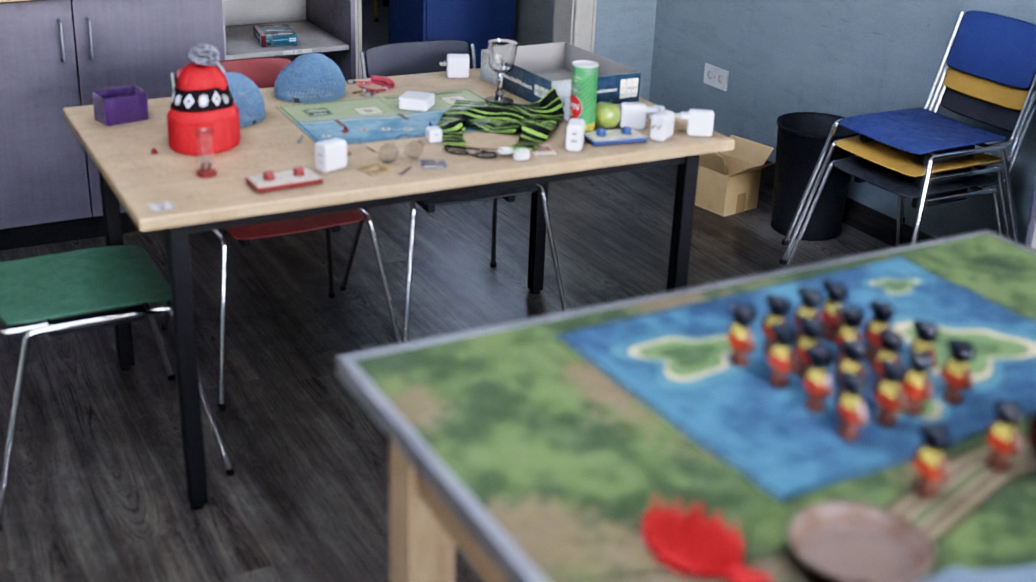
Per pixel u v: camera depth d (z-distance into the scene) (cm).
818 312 183.9
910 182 386.2
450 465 141.7
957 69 407.8
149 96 422.6
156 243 435.5
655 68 579.8
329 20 468.8
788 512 135.4
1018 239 395.5
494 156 294.0
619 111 319.8
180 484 296.9
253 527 282.1
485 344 170.5
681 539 126.8
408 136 307.9
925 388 153.1
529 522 131.9
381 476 303.9
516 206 484.0
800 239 417.8
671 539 126.3
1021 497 139.7
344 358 164.7
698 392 159.6
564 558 126.3
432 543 169.1
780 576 124.8
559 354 168.5
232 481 299.1
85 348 359.8
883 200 462.2
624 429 150.7
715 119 545.5
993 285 196.6
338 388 344.0
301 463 307.8
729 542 125.4
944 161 381.8
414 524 166.3
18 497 288.8
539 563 125.4
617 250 445.9
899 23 440.7
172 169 279.1
